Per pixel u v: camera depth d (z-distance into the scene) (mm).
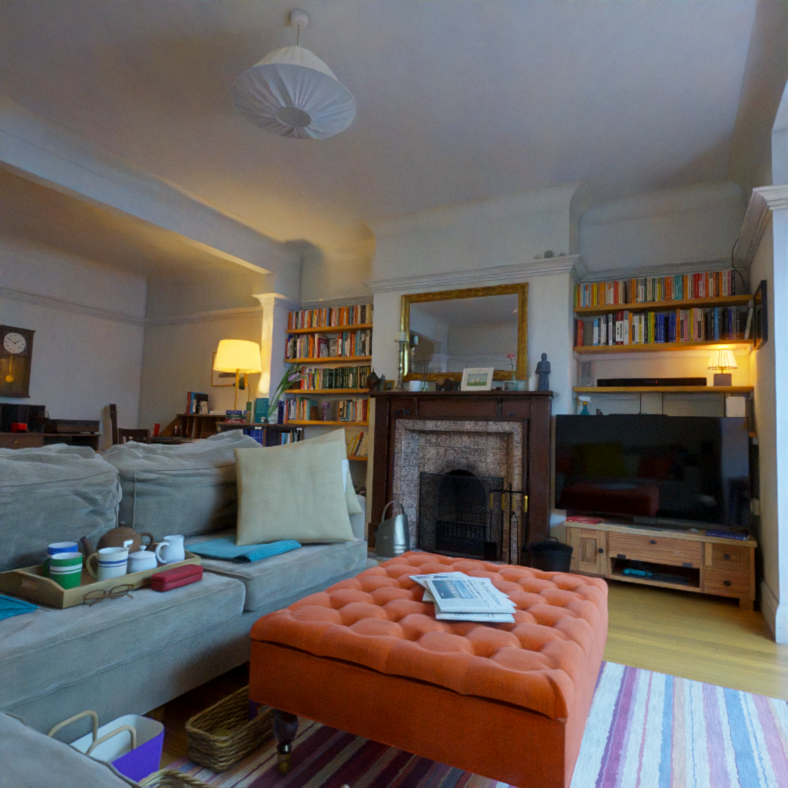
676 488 3259
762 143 2924
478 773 1108
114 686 1358
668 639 2468
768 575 2820
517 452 3737
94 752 1227
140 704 1423
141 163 3602
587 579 1878
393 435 4187
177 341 6157
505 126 3023
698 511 3195
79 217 4600
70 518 1763
